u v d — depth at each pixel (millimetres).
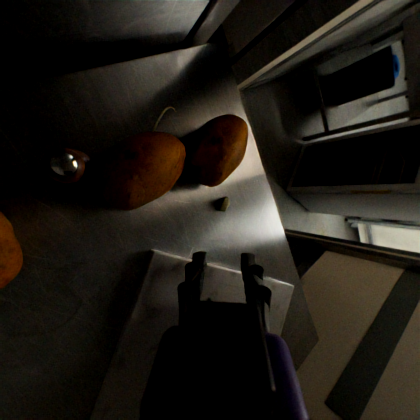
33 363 241
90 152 254
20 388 237
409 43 1123
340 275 1244
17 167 220
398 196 1192
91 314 269
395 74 1746
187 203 327
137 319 283
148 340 293
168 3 221
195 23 299
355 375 804
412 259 1092
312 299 1177
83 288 262
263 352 70
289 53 973
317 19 764
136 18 222
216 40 1339
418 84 1171
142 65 276
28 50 200
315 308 1122
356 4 692
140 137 227
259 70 1052
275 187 1733
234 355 69
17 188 222
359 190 1301
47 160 154
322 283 1245
